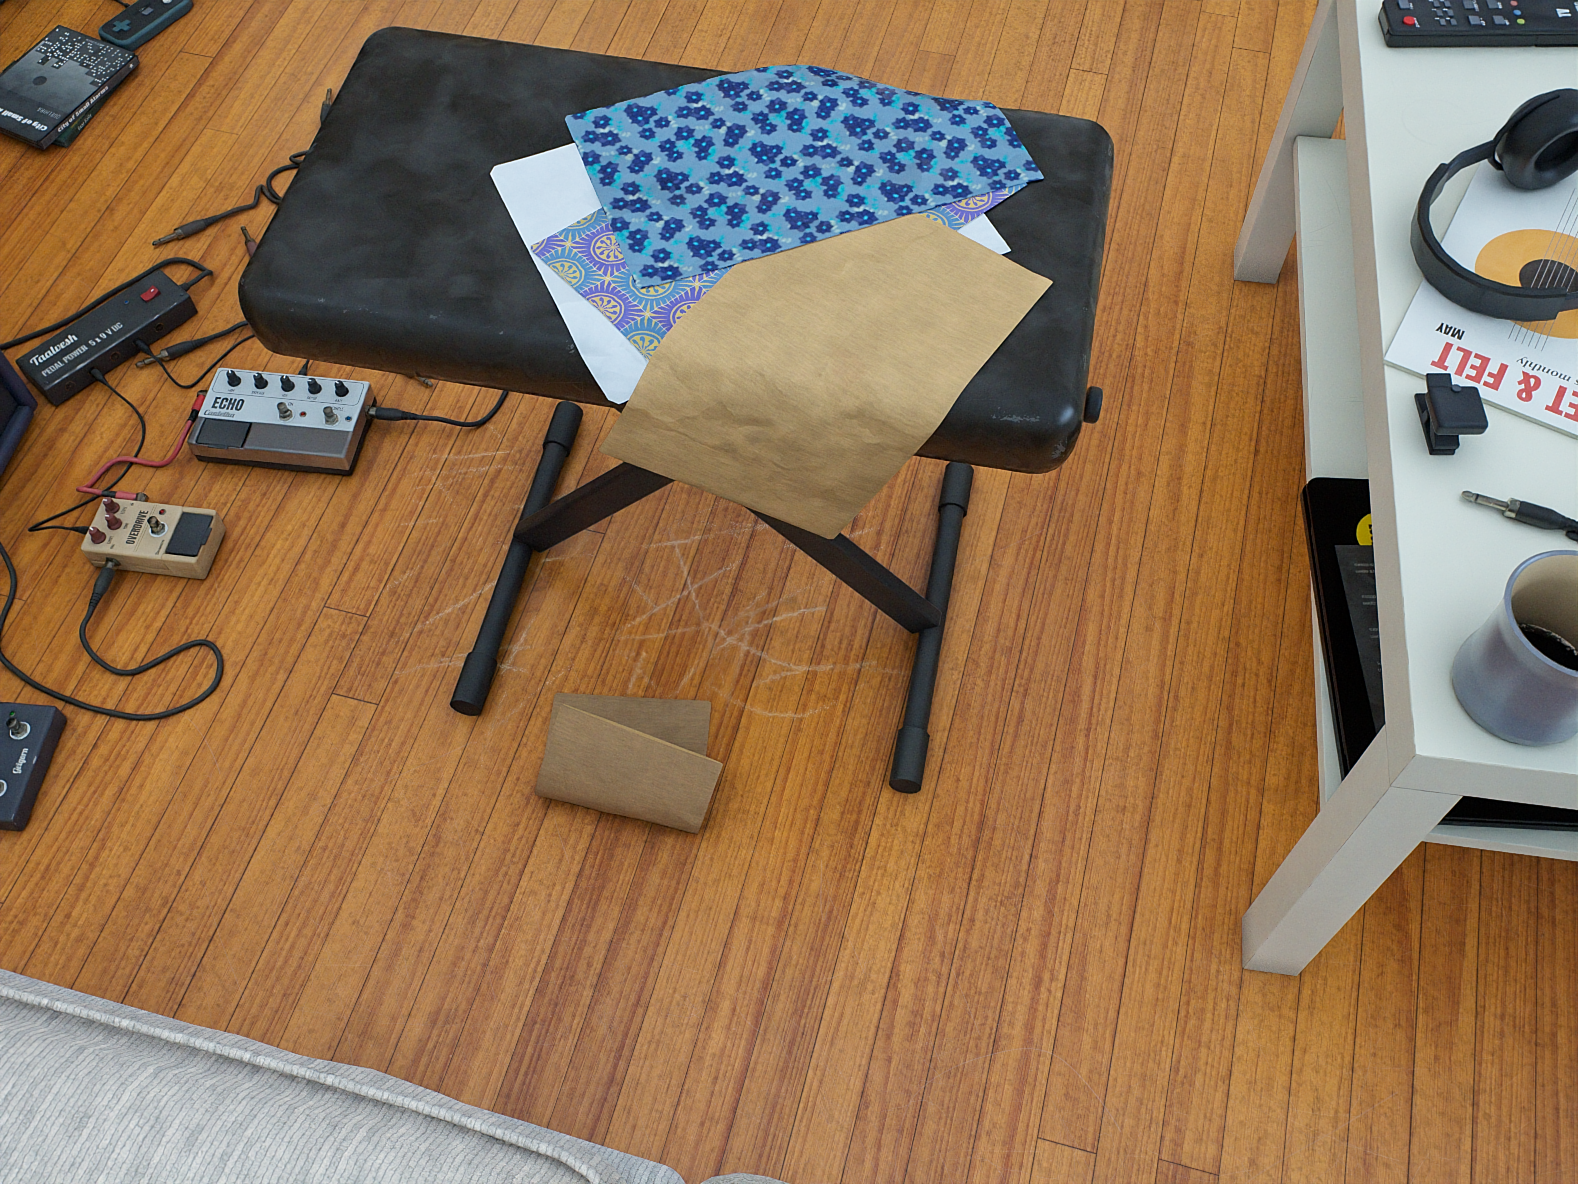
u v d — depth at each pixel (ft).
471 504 5.314
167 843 4.648
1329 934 4.076
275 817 4.690
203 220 6.014
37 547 5.236
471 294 3.415
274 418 5.360
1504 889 4.526
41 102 6.315
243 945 4.474
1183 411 5.502
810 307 3.377
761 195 3.582
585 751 4.486
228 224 6.055
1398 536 3.439
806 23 6.677
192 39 6.660
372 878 4.581
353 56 6.589
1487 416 3.617
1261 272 5.784
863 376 3.286
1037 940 4.457
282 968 4.436
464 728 4.847
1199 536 5.211
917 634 5.015
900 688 4.908
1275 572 5.130
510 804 4.705
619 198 3.583
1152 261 5.897
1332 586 4.158
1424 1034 4.300
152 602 5.112
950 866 4.582
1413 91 4.228
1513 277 3.831
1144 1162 4.124
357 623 5.060
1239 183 6.120
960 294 3.406
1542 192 3.989
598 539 5.230
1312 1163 4.118
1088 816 4.664
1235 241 5.949
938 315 3.374
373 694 4.916
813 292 3.404
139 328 5.625
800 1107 4.210
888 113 3.711
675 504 5.305
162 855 4.627
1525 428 3.597
